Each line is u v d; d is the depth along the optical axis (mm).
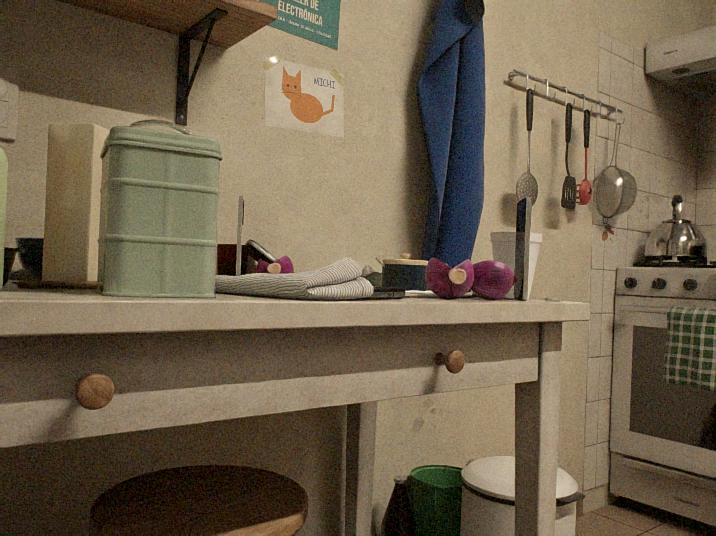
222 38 1173
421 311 758
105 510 816
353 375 745
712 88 2380
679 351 1916
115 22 1098
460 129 1503
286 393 686
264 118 1290
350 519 1369
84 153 772
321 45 1377
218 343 634
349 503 1373
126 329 535
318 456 1394
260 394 666
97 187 781
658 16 2346
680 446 1973
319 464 1397
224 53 1231
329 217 1400
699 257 2096
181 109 1171
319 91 1375
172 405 604
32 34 1016
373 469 1377
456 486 1437
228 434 1253
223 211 1236
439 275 854
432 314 770
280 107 1313
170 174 605
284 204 1325
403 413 1556
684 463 1962
